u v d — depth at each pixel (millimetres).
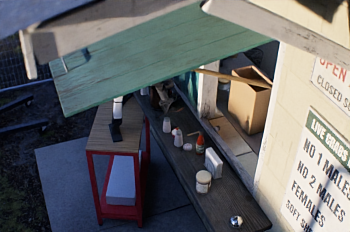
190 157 2639
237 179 2486
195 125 2895
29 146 4071
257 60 4984
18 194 3561
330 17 1432
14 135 4202
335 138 1541
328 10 1432
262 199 2278
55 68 1865
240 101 2802
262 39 1764
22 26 783
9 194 3557
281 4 1701
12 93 4822
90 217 3384
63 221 3342
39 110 4548
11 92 4839
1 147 4051
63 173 3783
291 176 1908
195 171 2540
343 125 1505
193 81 2897
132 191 3292
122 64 1790
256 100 2632
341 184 1558
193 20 1982
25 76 5123
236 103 2862
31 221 3328
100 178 3742
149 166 3872
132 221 3368
